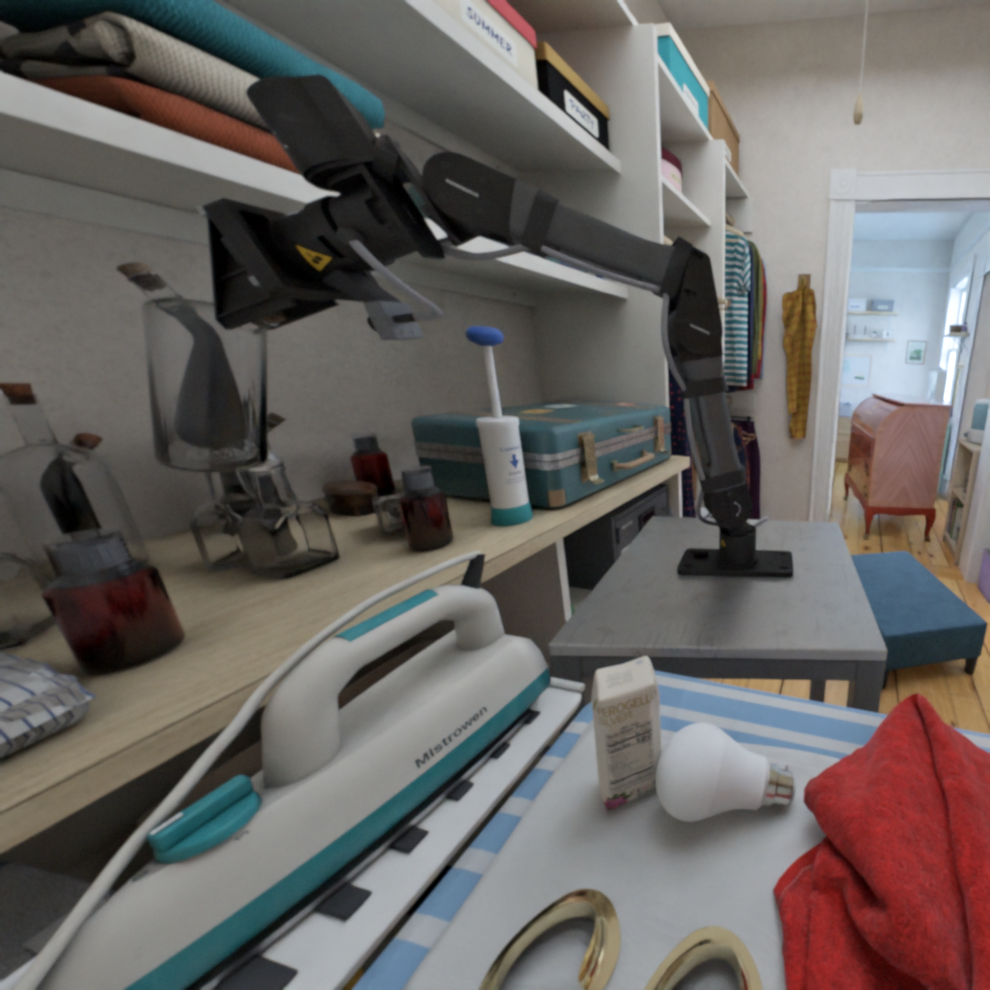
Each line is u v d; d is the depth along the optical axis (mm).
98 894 191
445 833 288
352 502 710
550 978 214
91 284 541
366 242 362
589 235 428
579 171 1119
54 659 376
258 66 477
